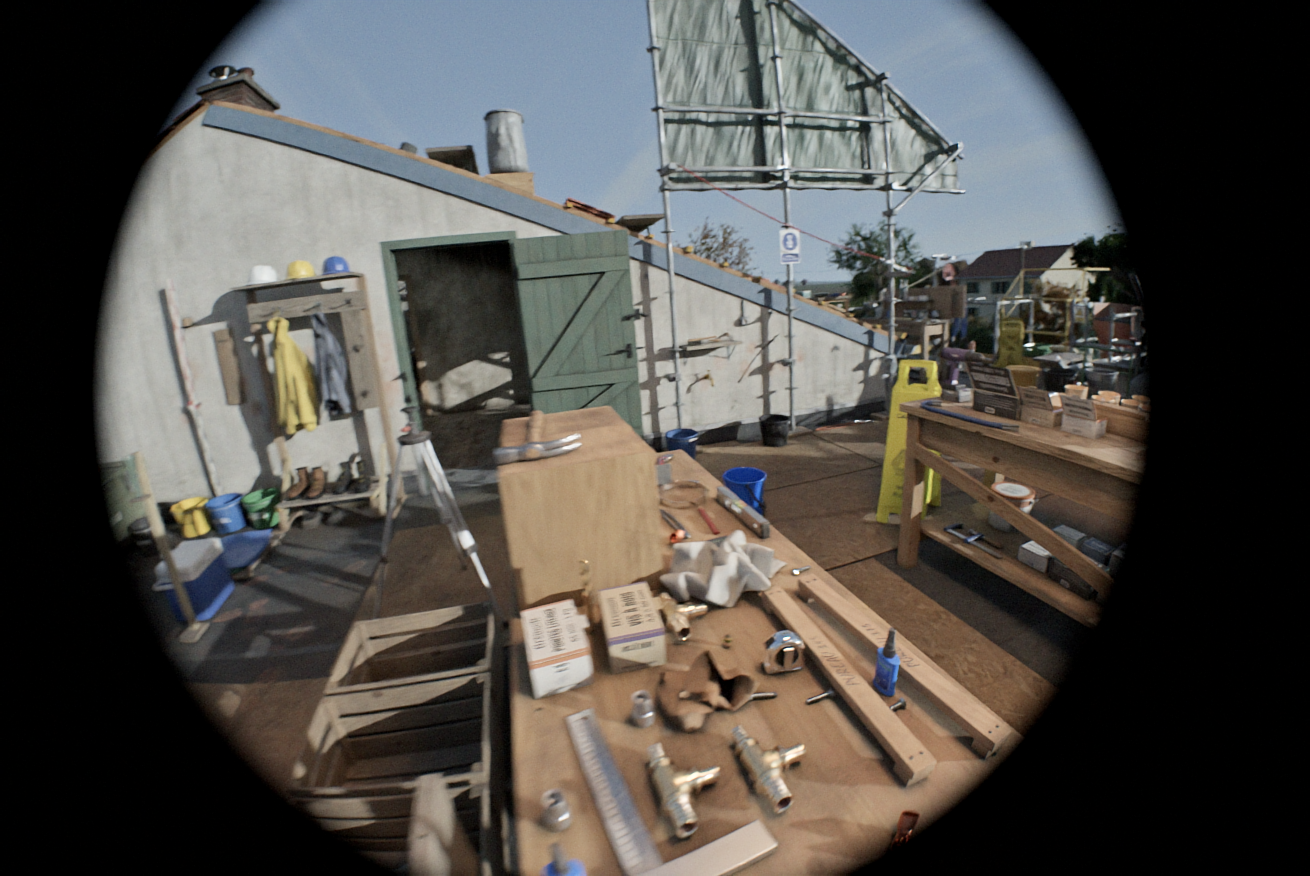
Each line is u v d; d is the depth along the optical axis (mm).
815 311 4440
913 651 694
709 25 3760
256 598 2377
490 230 3672
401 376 3705
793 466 3681
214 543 2360
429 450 2058
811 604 850
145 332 3150
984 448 1744
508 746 1469
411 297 6399
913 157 4431
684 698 630
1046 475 1484
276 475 3594
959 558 2226
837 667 648
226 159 3103
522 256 3695
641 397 4207
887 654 615
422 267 6392
